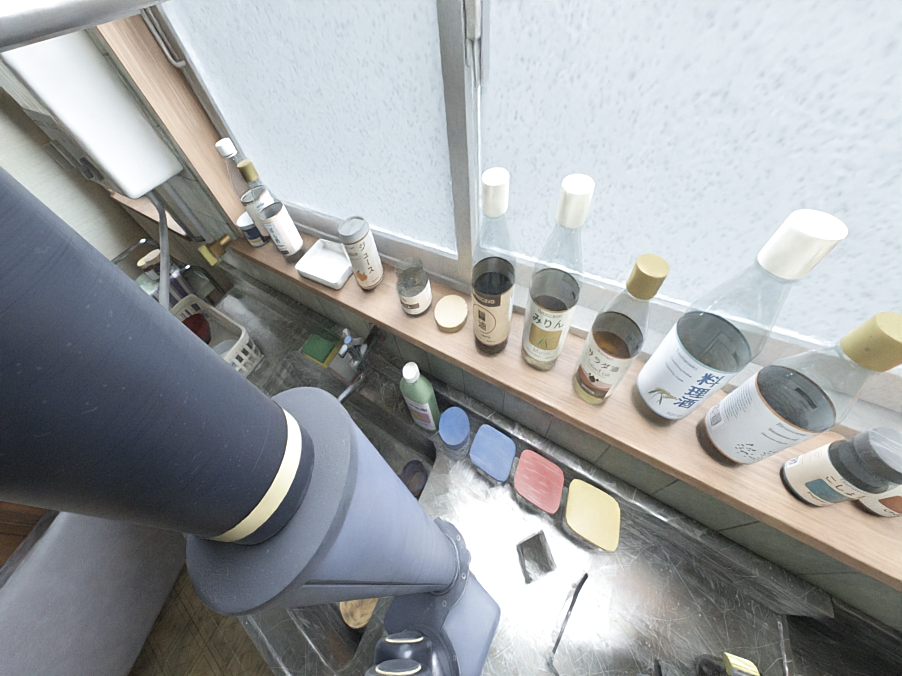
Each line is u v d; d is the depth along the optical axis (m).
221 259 1.040
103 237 1.501
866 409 0.326
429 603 0.351
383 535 0.104
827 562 0.340
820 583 0.373
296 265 0.628
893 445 0.236
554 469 0.513
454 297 0.517
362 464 0.087
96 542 0.821
